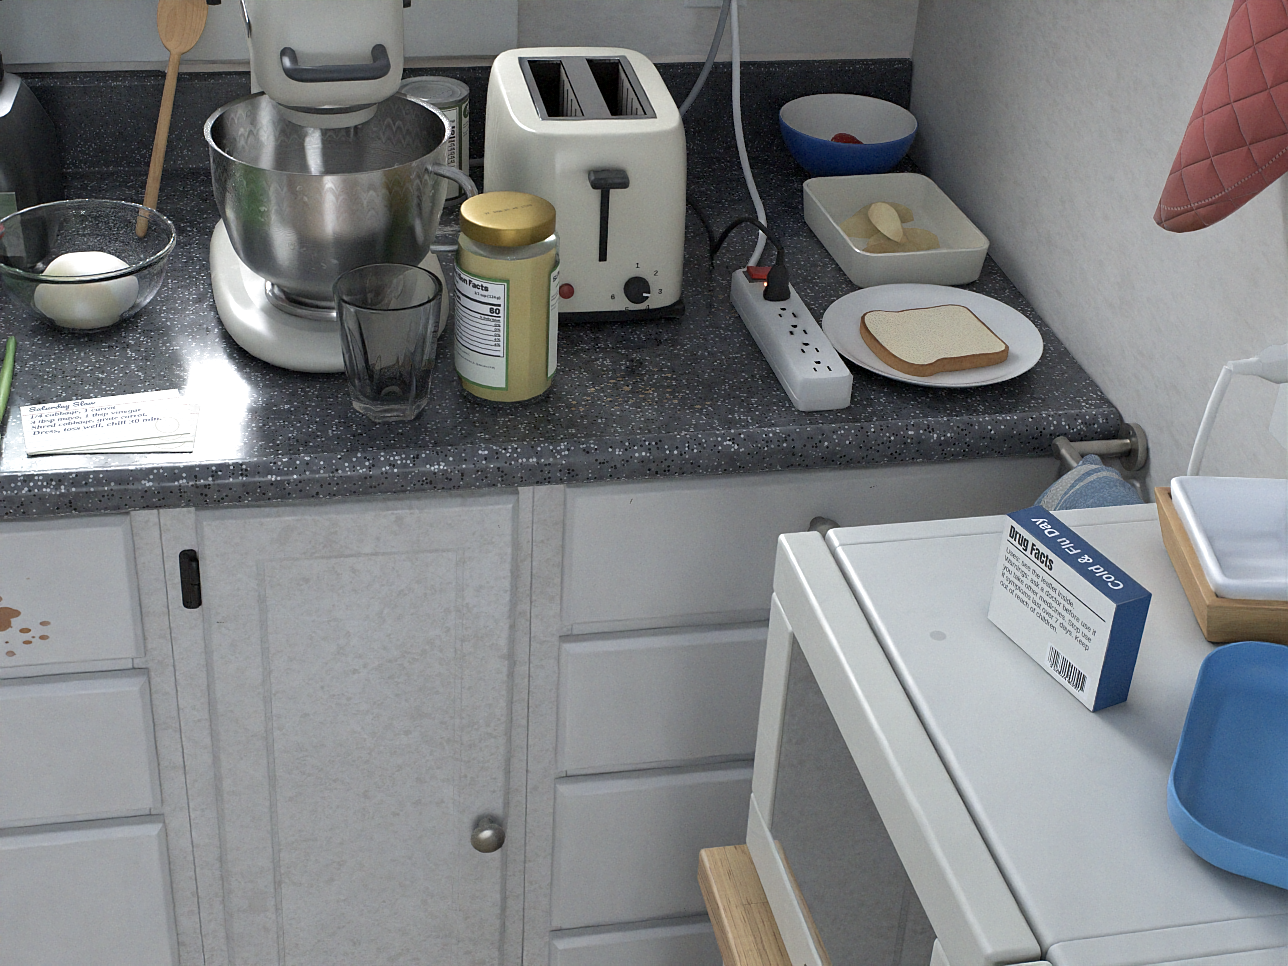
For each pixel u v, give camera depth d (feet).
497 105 5.608
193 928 5.849
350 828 5.695
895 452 5.221
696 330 5.643
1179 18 4.881
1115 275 5.338
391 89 5.018
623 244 5.473
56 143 6.007
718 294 5.858
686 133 6.783
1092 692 3.315
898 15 6.773
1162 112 5.003
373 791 5.635
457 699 5.502
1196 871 2.996
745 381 5.387
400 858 5.798
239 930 5.802
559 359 5.445
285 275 5.173
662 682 5.604
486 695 5.502
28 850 5.478
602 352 5.495
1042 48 5.734
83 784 5.390
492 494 5.171
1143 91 5.103
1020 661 3.448
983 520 3.851
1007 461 5.441
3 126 5.568
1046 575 3.364
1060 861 3.001
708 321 5.697
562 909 6.022
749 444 5.124
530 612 5.462
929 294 5.815
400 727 5.526
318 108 5.037
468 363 5.131
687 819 5.919
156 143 6.004
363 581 5.228
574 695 5.565
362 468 4.927
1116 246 5.321
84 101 6.303
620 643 5.513
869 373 5.464
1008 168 6.050
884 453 5.216
